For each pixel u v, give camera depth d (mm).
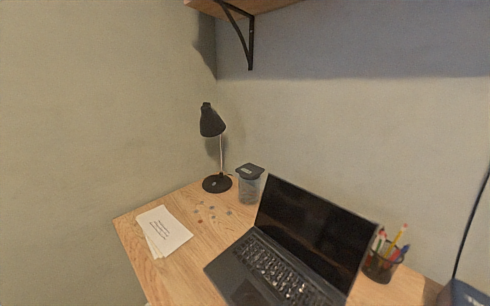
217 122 684
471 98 347
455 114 367
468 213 396
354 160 529
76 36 462
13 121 424
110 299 755
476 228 394
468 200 390
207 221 644
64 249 577
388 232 522
